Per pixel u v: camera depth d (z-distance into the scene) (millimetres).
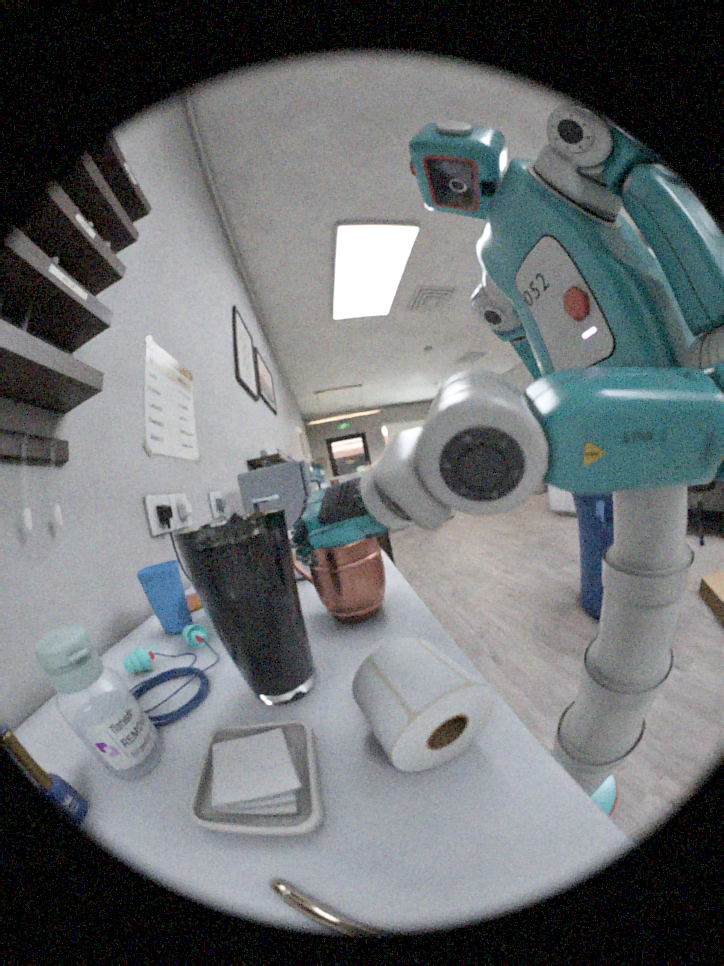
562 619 1088
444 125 85
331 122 351
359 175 764
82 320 166
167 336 521
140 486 406
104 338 277
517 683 807
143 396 431
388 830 52
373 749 110
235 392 1143
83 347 226
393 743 80
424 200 225
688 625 495
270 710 150
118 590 285
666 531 135
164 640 259
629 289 87
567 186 67
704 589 536
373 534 166
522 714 641
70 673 59
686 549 137
